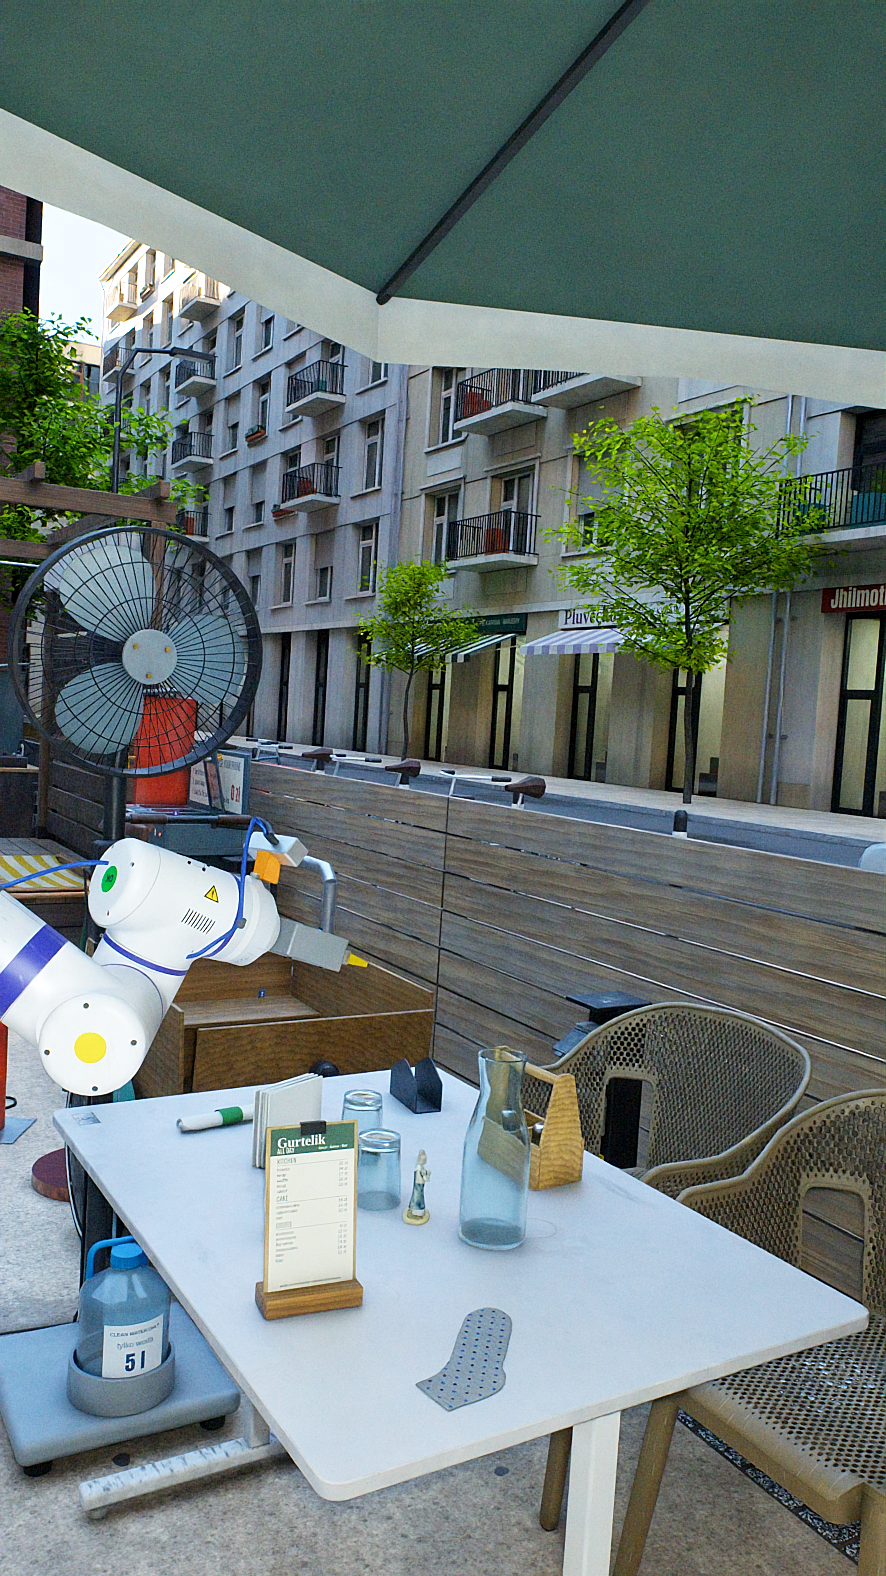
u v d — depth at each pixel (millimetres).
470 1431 1182
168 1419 2224
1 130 1489
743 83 1594
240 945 1326
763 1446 1636
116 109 1517
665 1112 2603
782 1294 1512
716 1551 2044
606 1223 1696
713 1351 1363
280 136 1617
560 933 3368
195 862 1307
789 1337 1405
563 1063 2622
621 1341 1373
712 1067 2541
